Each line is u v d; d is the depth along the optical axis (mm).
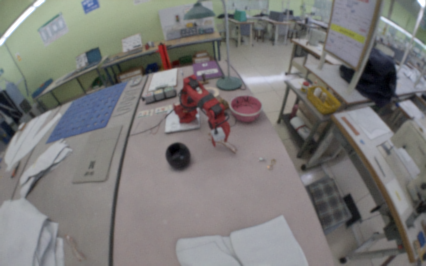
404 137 446
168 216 446
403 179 449
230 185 507
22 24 1185
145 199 490
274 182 495
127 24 2286
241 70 2917
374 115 809
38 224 299
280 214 417
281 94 2272
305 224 379
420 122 675
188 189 510
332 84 1120
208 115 486
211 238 386
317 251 311
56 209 434
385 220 632
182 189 511
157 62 3066
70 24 1825
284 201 443
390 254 340
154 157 614
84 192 505
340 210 669
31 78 2164
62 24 1737
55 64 2267
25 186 468
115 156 633
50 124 925
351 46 816
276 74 2734
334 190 764
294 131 1541
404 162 510
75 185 528
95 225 411
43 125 952
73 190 509
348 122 798
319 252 308
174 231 412
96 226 409
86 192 506
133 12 2146
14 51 1443
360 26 654
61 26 1756
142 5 2094
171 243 385
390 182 471
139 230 412
